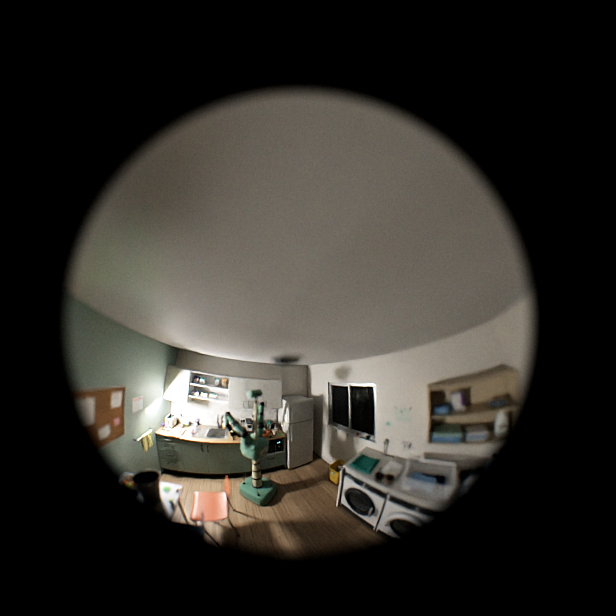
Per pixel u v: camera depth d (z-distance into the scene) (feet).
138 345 1.919
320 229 0.282
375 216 0.211
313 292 0.584
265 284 0.524
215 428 4.364
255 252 0.356
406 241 0.247
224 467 2.561
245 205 0.200
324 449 5.171
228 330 1.155
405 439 2.084
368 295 0.583
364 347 2.183
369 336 1.388
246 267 0.418
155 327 1.229
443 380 1.894
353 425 8.186
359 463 2.264
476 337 1.132
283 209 0.225
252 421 5.095
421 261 0.303
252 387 6.245
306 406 6.400
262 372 7.908
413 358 3.198
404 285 0.464
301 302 0.674
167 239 0.183
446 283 0.357
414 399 2.602
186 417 3.826
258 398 6.124
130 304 0.485
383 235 0.261
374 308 0.713
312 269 0.441
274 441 4.760
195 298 0.584
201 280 0.450
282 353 2.733
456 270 0.254
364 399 8.630
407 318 0.847
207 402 5.056
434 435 1.091
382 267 0.381
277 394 6.832
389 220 0.209
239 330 1.169
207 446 2.785
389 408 3.341
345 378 6.107
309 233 0.297
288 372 8.948
